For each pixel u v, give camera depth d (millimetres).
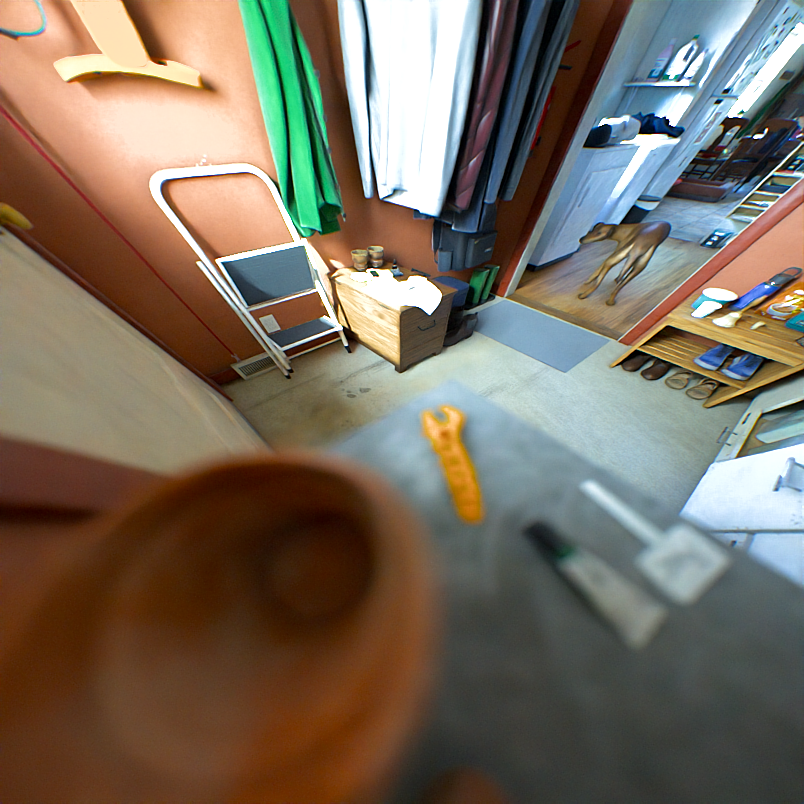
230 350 1291
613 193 2713
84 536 96
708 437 1259
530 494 230
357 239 1293
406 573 113
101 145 678
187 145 761
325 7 724
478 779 128
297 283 1144
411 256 1582
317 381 1471
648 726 146
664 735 144
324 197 934
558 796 131
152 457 319
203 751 83
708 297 1175
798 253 1061
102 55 568
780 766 137
